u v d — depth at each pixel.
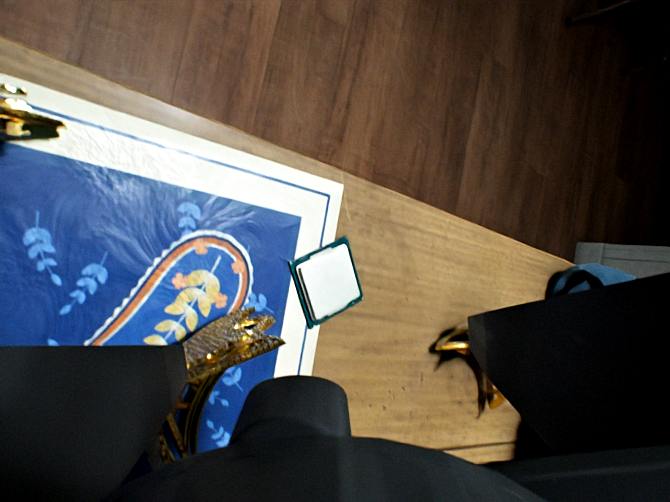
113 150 0.170
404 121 1.341
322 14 1.144
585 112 2.014
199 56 0.964
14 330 0.155
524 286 0.350
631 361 0.070
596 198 2.131
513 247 0.337
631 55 2.264
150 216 0.180
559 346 0.087
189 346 0.174
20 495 0.073
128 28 0.877
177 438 0.159
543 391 0.095
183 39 0.941
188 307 0.191
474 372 0.317
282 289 0.219
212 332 0.178
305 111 1.132
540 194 1.826
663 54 2.023
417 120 1.373
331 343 0.239
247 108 1.038
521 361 0.102
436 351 0.291
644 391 0.068
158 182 0.181
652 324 0.065
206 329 0.182
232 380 0.206
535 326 0.095
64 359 0.084
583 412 0.083
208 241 0.195
